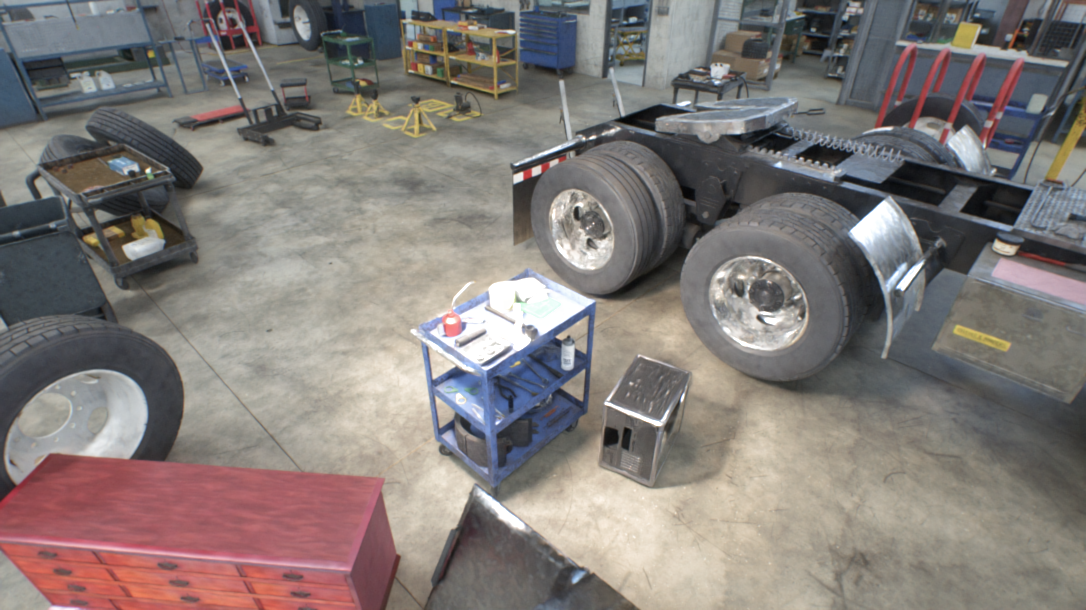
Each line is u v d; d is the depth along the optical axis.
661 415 2.696
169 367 2.846
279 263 4.804
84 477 2.265
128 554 2.066
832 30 11.800
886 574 2.538
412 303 4.315
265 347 3.866
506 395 2.798
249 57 11.928
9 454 2.506
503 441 2.797
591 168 3.681
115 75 10.591
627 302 4.339
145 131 5.308
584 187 3.766
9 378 2.202
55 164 4.477
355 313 4.203
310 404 3.416
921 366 3.730
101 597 2.290
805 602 2.434
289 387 3.539
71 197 3.999
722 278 3.420
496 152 7.092
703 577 2.528
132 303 4.299
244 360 3.752
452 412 3.368
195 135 7.630
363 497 2.199
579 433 3.236
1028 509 2.818
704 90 6.537
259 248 5.021
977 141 4.142
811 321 3.039
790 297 3.380
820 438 3.209
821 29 12.337
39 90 9.624
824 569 2.559
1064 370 2.566
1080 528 2.727
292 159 6.870
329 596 2.125
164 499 2.183
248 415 3.337
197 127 7.922
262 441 3.172
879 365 3.738
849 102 8.993
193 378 3.602
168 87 9.148
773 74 9.523
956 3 9.138
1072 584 2.493
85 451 2.762
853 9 9.801
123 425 2.811
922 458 3.090
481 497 2.174
